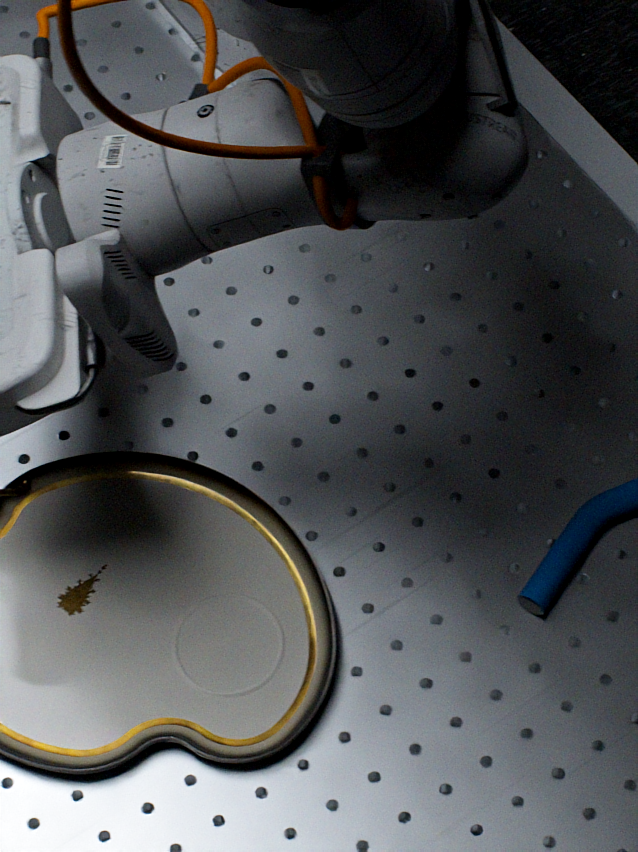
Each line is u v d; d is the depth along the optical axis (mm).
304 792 997
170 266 939
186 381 1112
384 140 883
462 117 871
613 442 1089
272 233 931
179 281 1144
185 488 1072
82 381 909
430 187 878
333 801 998
